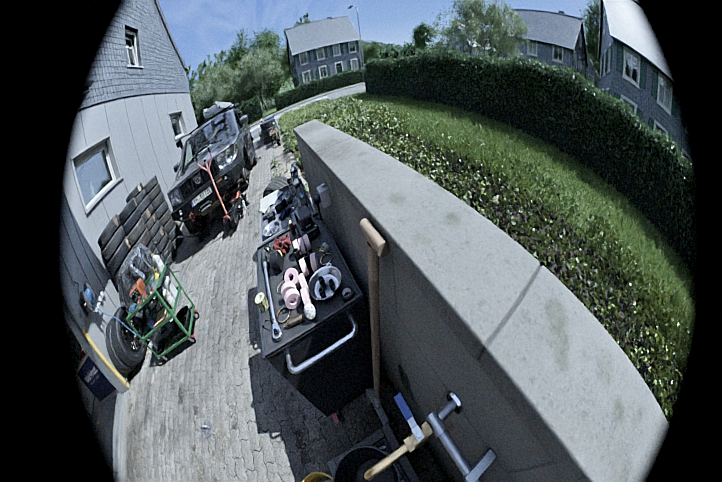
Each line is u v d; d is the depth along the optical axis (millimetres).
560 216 2326
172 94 3892
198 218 3512
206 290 2264
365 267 797
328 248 976
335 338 807
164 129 3506
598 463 77
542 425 163
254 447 1053
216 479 785
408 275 419
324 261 940
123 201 1654
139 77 1670
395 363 929
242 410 1245
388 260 533
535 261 329
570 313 239
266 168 5336
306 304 703
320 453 1074
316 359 683
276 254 897
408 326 565
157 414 955
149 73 2134
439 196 516
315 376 853
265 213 1566
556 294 271
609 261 1431
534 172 3085
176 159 4359
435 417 402
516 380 209
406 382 849
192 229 3177
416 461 998
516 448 237
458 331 307
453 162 3693
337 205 894
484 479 396
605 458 73
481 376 298
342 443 1123
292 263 961
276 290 855
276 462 1003
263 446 1070
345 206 764
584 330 210
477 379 312
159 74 2736
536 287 292
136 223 1780
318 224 1149
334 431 1181
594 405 132
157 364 1390
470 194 2787
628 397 96
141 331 1486
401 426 1169
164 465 616
